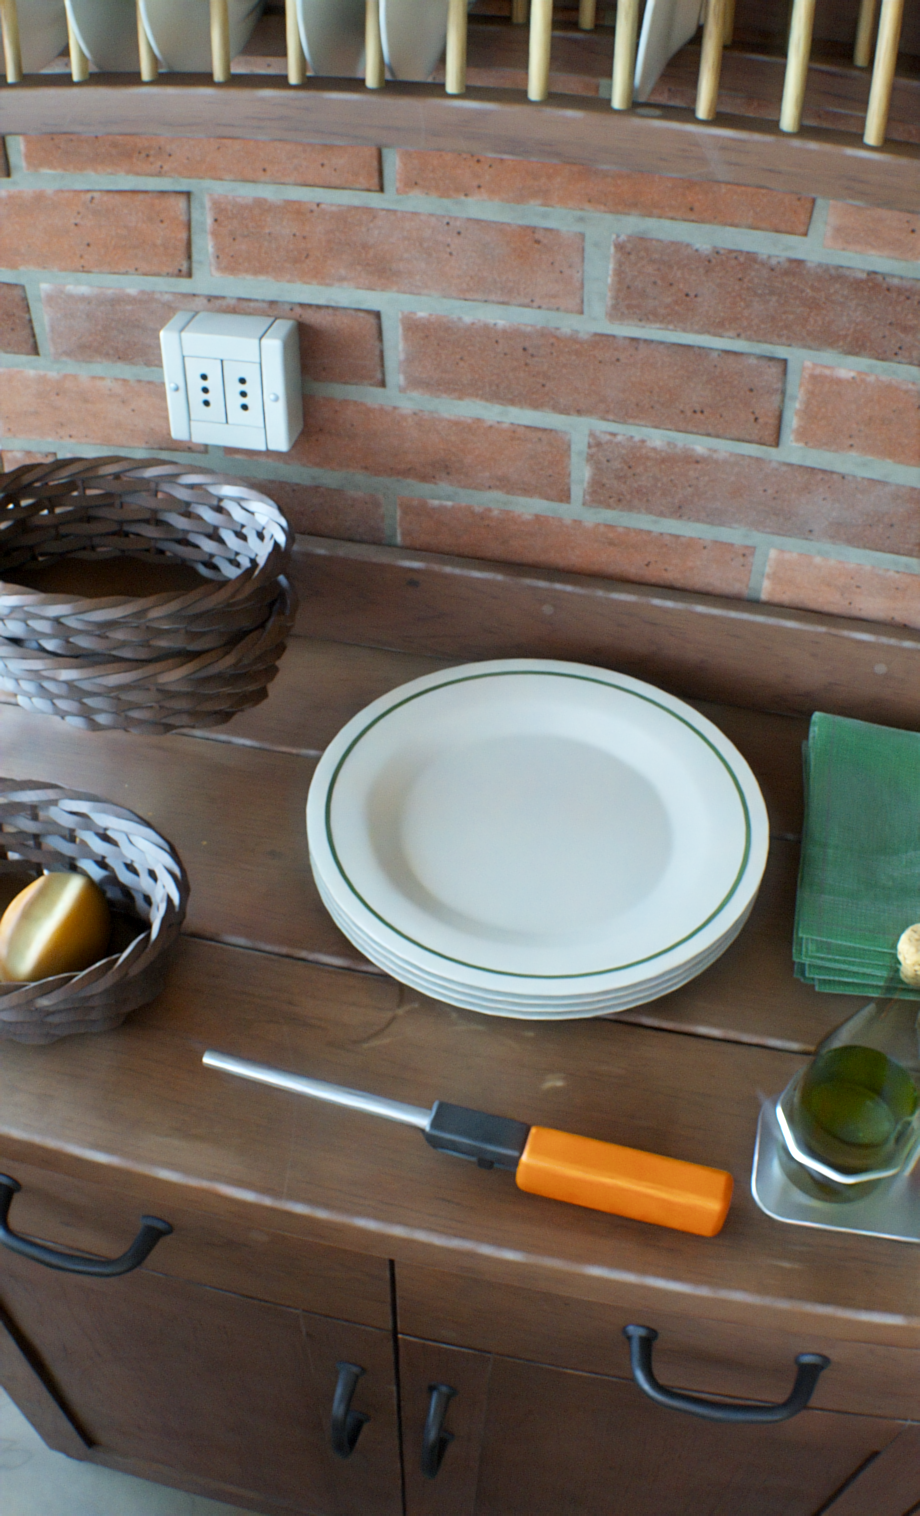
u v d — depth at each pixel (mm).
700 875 762
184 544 864
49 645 778
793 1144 626
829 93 590
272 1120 686
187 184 782
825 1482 865
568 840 795
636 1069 713
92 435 925
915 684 876
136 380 888
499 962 712
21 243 829
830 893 763
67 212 808
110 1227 784
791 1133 631
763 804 794
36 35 587
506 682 877
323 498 921
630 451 840
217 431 858
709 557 881
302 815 846
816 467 819
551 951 721
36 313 868
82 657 785
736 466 830
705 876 760
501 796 820
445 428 861
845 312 742
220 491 831
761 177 498
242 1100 695
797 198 704
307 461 902
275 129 529
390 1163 669
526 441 854
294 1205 651
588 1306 707
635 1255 633
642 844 793
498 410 845
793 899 801
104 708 797
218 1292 814
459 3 486
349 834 778
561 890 767
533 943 729
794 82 477
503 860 783
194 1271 799
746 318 760
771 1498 908
